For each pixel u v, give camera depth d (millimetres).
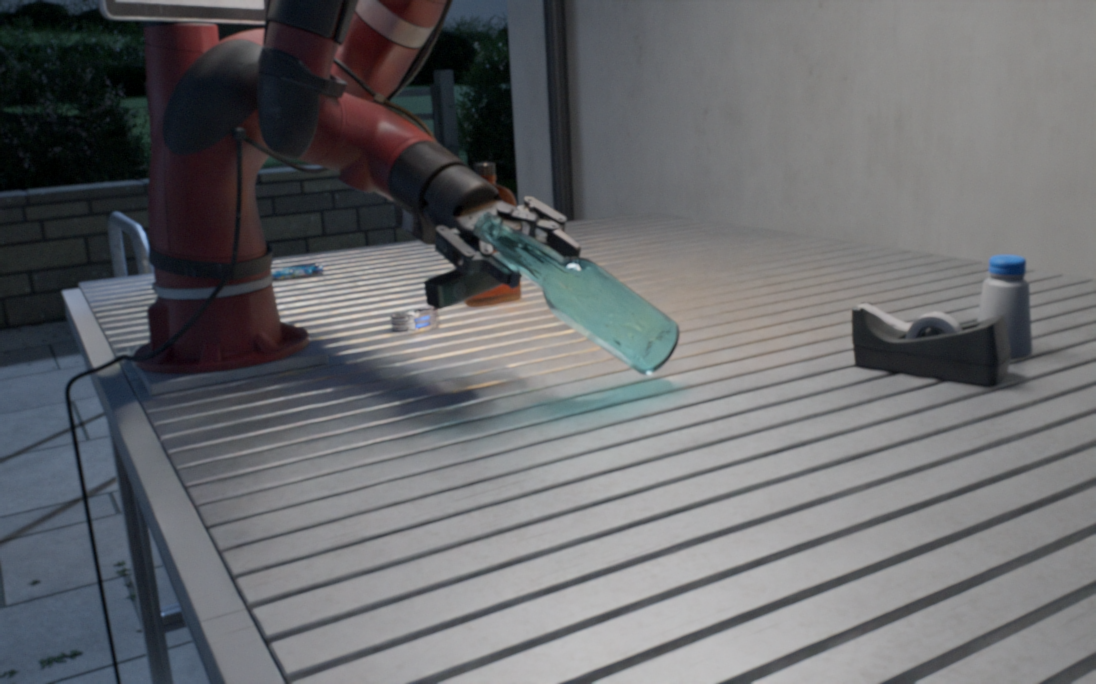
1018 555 669
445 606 639
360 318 1454
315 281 1755
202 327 1175
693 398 1021
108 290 1762
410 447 922
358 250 2072
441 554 709
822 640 583
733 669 558
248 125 1112
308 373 1182
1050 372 1056
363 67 1229
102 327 1485
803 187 2338
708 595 637
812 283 1539
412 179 1069
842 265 1666
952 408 957
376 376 1156
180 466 907
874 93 2117
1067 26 1729
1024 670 542
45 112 9286
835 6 2170
